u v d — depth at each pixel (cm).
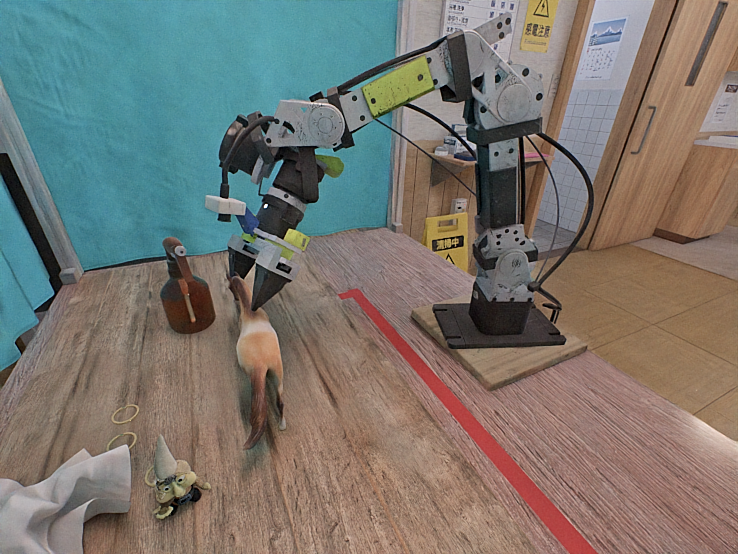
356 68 91.6
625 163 256.4
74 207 77.1
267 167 45.9
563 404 50.1
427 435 44.8
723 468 41.9
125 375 52.8
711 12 224.2
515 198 48.7
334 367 55.5
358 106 42.7
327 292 76.4
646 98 236.4
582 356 59.7
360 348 59.8
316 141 43.9
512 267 53.5
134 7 67.1
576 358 59.2
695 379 159.8
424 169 188.8
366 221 114.2
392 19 89.0
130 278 79.8
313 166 46.4
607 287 236.9
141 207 84.1
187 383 51.7
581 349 59.4
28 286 66.7
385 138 102.6
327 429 45.2
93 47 68.1
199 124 80.2
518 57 183.1
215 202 41.1
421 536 34.5
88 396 49.0
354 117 43.3
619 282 243.9
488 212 50.7
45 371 53.1
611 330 192.3
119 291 74.5
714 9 224.2
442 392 51.5
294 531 34.6
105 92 71.9
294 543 33.7
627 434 45.9
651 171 276.1
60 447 42.0
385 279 82.8
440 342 61.3
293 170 47.0
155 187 83.1
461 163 162.1
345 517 35.9
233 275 52.1
